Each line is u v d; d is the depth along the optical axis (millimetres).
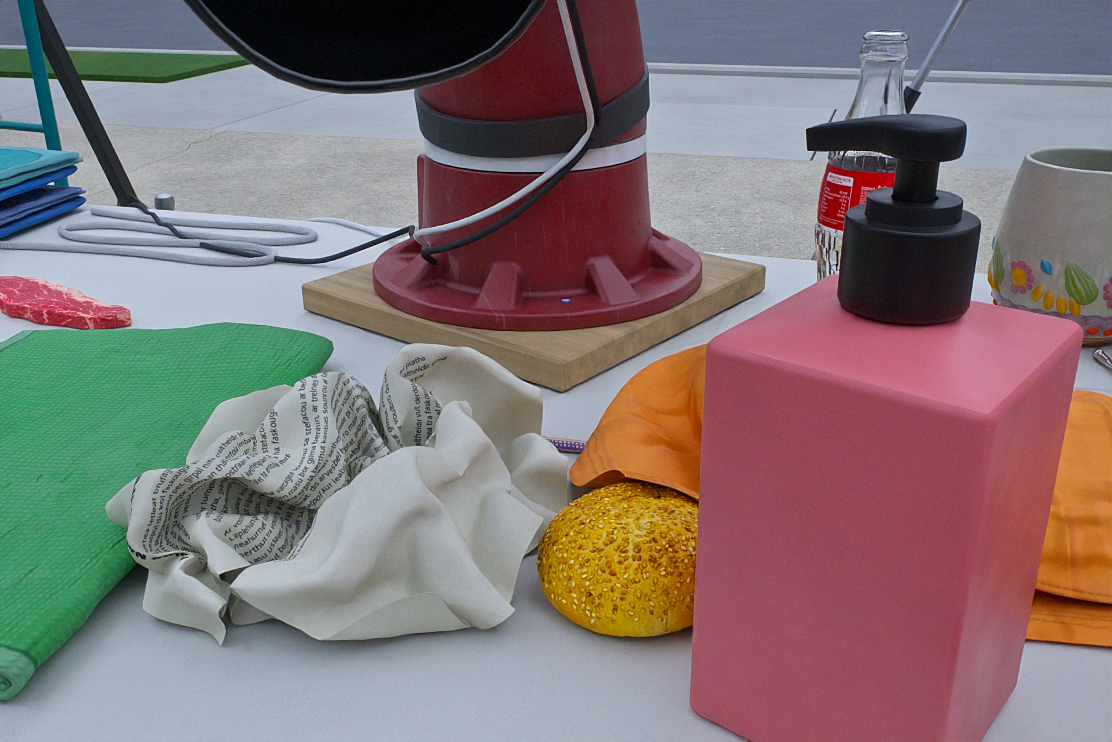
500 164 603
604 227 624
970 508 255
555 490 440
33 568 392
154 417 520
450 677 356
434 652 368
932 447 255
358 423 442
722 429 293
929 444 255
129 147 5071
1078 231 585
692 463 483
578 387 574
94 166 4683
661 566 363
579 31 539
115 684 354
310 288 678
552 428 528
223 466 390
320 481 424
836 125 282
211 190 4238
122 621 386
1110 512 395
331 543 370
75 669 362
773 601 301
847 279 284
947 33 1817
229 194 4173
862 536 275
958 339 274
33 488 460
